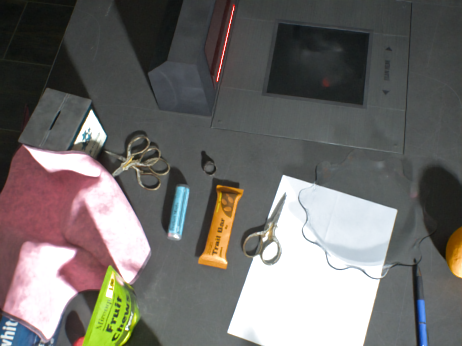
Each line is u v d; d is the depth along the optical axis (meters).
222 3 0.818
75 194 0.714
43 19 2.113
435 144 0.804
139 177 0.797
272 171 0.797
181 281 0.734
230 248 0.751
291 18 0.913
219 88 0.867
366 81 0.854
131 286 0.734
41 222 0.775
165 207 0.780
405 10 0.910
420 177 0.783
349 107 0.836
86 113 0.732
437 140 0.806
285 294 0.720
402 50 0.877
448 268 0.726
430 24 0.896
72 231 0.685
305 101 0.844
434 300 0.710
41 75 2.002
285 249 0.745
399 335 0.693
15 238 0.685
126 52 0.898
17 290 0.612
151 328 0.710
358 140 0.812
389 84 0.851
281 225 0.760
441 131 0.812
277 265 0.737
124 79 0.876
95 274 0.679
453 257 0.683
